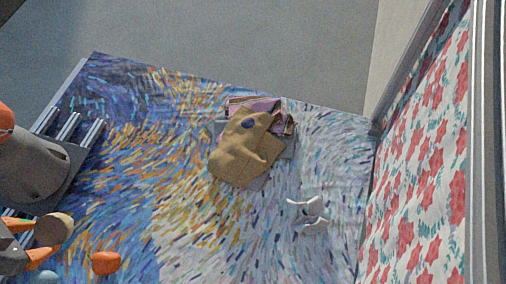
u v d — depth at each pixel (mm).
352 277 1128
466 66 688
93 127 1367
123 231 1200
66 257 1159
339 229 1203
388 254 867
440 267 562
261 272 1135
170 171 1309
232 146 1287
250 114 1373
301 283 1119
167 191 1270
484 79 484
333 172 1307
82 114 1434
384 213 1025
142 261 1152
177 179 1293
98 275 1131
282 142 1324
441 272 554
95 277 1128
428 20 942
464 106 642
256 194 1264
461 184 565
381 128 2052
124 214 1229
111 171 1309
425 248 647
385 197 1027
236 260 1153
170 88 1499
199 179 1293
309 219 1190
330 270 1138
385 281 810
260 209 1237
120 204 1247
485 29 530
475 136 468
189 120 1420
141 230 1202
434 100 828
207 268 1141
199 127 1403
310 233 1194
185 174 1303
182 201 1252
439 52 894
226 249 1170
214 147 1351
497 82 492
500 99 473
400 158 992
